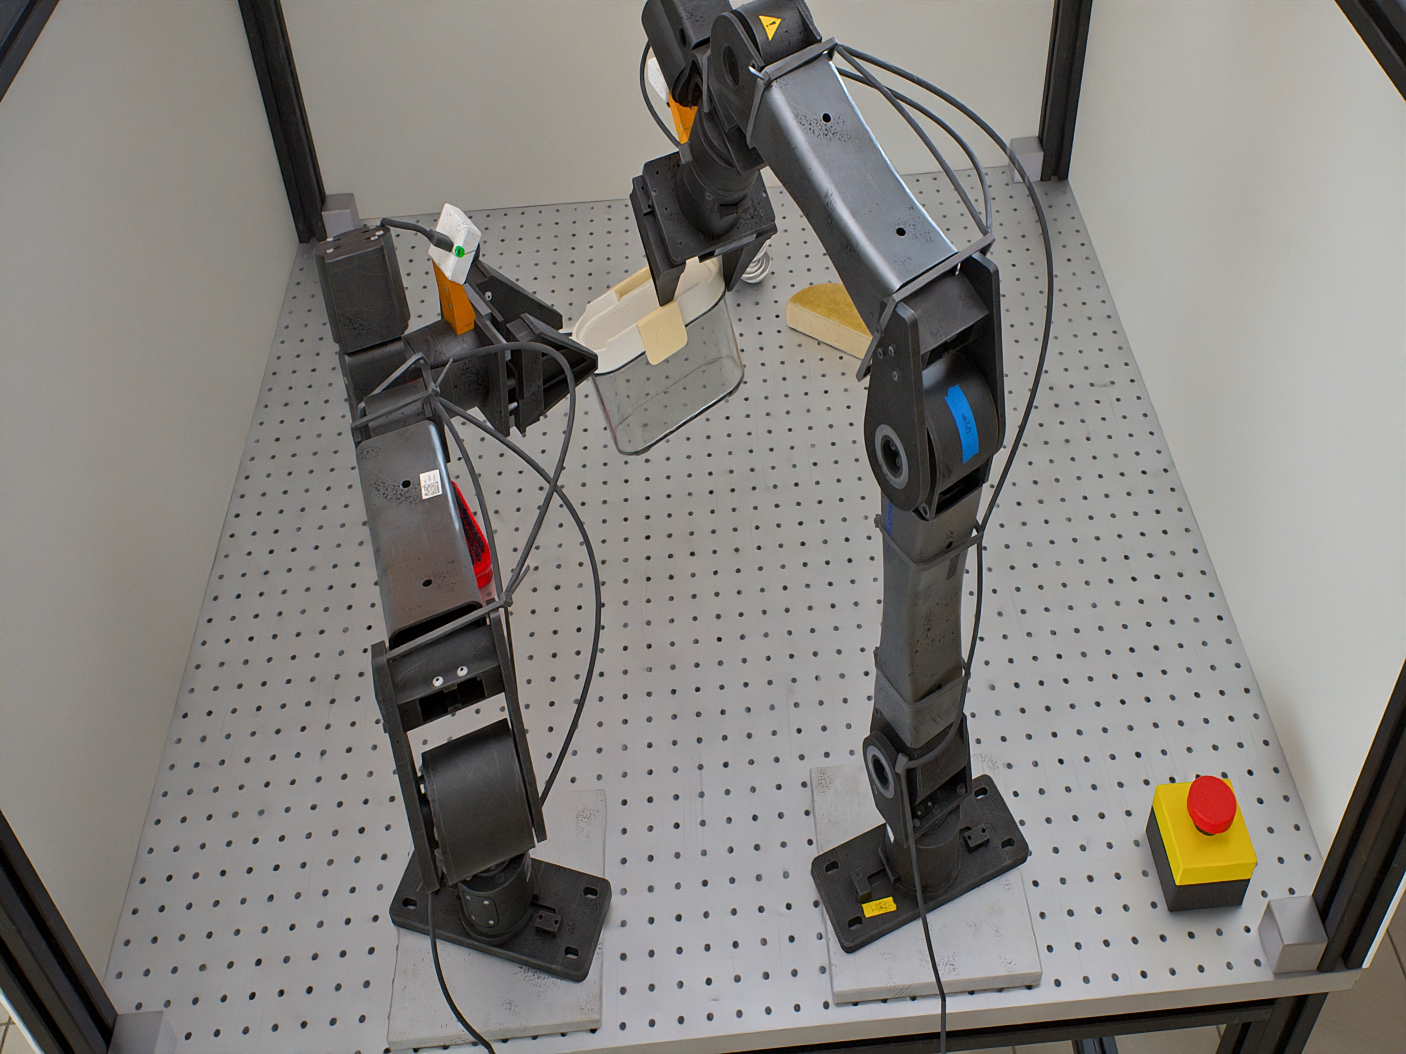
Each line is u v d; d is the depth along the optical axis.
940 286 0.813
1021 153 1.724
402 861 1.136
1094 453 1.421
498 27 1.608
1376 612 0.995
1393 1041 1.930
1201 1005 1.059
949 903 1.075
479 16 1.599
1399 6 0.849
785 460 1.432
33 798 0.979
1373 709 1.008
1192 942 1.065
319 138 1.675
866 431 0.855
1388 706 0.913
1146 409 1.462
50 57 1.062
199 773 1.201
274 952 1.087
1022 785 1.162
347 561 1.359
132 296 1.199
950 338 0.798
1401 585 0.957
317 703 1.246
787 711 1.220
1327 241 1.042
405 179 1.718
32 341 1.012
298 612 1.318
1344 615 1.047
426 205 1.742
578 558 1.351
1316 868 1.103
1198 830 1.064
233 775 1.198
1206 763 1.171
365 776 1.192
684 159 0.979
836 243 0.830
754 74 0.830
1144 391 1.481
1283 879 1.097
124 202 1.192
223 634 1.303
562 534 1.373
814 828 1.141
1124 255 1.535
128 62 1.214
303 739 1.220
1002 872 1.089
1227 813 1.044
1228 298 1.243
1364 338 0.992
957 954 1.048
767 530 1.366
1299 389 1.105
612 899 1.105
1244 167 1.191
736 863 1.122
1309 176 1.067
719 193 0.984
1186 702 1.213
